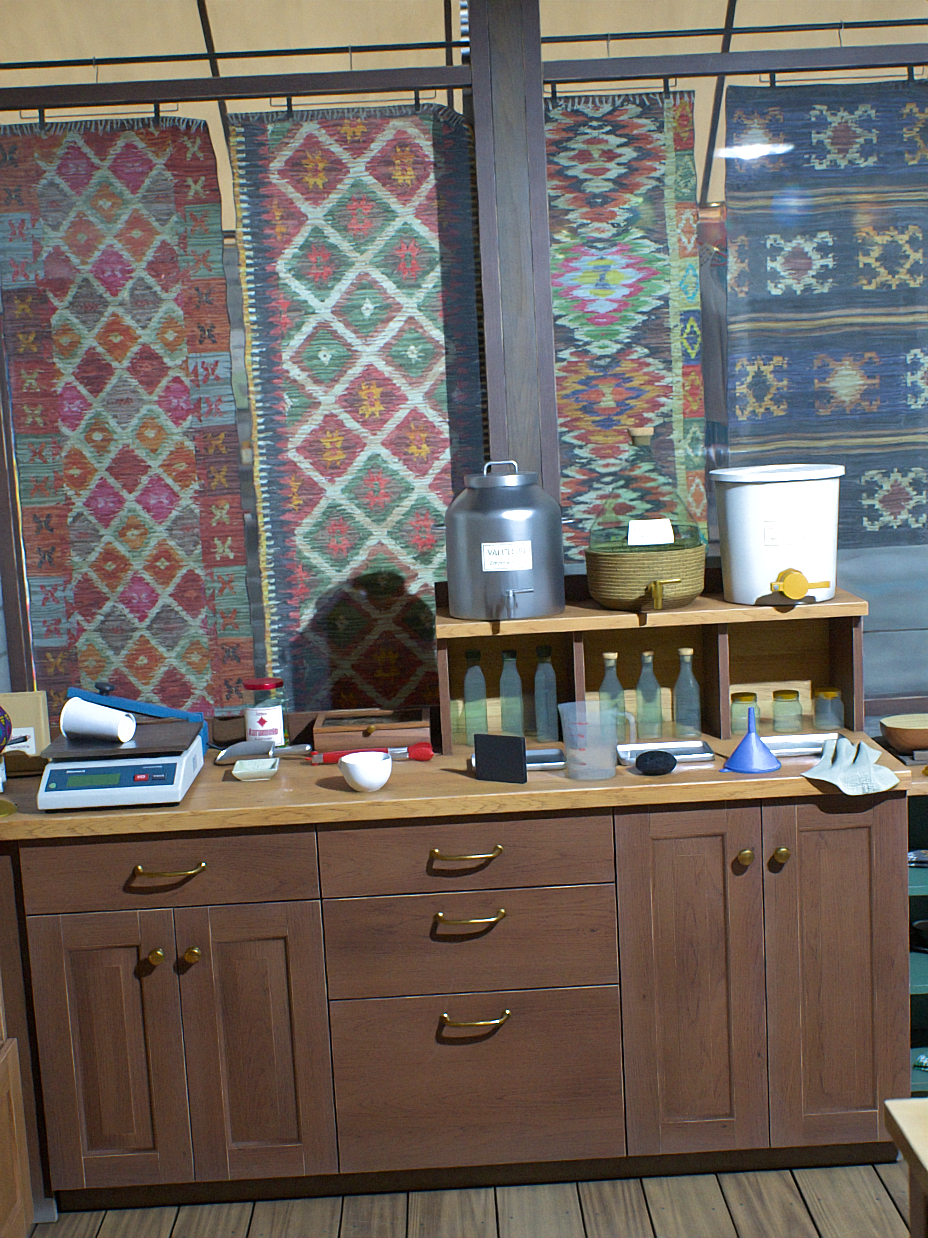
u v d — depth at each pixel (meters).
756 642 3.817
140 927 3.301
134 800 3.260
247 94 3.894
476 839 3.291
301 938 3.312
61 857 3.276
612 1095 3.378
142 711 3.703
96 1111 3.360
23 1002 3.337
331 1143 3.379
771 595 3.530
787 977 3.349
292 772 3.521
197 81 3.887
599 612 3.576
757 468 3.662
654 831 3.297
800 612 3.530
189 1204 3.457
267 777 3.462
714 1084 3.383
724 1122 3.393
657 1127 3.391
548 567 3.545
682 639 3.812
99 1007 3.325
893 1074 3.386
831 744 3.367
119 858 3.279
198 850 3.280
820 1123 3.398
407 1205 3.429
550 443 4.029
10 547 4.035
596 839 3.296
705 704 3.816
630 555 3.509
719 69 3.911
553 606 3.566
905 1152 1.949
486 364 3.998
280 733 3.691
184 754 3.376
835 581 3.796
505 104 3.907
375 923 3.311
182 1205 3.454
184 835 3.275
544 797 3.253
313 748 3.746
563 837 3.294
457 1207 3.386
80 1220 3.414
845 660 3.671
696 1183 3.435
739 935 3.333
